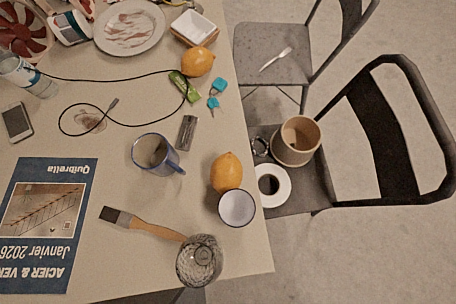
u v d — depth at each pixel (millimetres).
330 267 1076
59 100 590
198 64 539
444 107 1331
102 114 570
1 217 489
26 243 468
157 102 575
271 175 752
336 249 1101
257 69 943
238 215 464
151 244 460
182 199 489
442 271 1055
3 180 521
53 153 539
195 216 475
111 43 631
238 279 1076
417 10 1586
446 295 1025
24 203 497
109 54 635
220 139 532
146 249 457
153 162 514
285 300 1039
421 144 1262
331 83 1422
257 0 1696
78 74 616
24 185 511
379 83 1406
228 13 1664
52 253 459
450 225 1118
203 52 539
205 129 543
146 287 434
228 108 560
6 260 459
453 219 1127
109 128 556
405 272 1058
